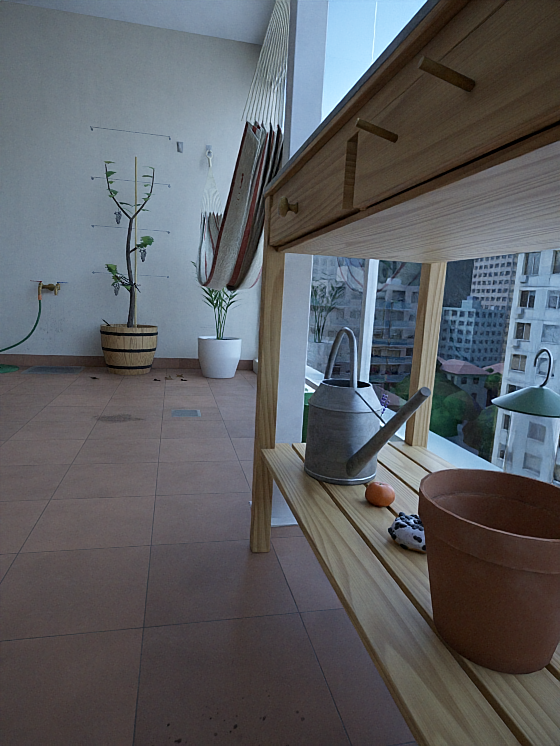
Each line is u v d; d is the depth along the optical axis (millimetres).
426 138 402
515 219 537
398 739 683
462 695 436
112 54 3493
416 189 454
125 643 841
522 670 462
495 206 476
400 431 2361
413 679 451
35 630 861
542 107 275
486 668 470
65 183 3571
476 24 337
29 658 796
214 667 797
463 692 439
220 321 3602
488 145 330
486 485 581
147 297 3835
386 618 537
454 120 362
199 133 3710
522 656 455
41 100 3447
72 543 1162
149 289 3828
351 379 920
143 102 3590
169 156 3692
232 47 3656
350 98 544
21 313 3658
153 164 3678
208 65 3642
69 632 861
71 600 949
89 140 3556
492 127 319
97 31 3448
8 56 3359
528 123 289
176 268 3845
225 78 3683
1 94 3389
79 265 3687
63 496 1422
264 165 1715
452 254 916
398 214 544
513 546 416
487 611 449
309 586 1038
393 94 465
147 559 1110
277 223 960
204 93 3669
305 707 728
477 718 412
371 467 939
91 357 3820
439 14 366
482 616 454
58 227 3611
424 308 1155
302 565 1119
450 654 487
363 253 983
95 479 1562
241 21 3397
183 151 3707
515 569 424
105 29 3457
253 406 2737
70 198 3595
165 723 689
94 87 3505
